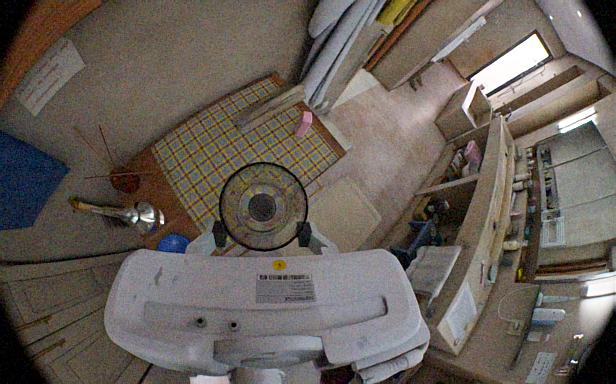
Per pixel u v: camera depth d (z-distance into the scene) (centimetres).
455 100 221.2
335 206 143.7
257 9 29.2
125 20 12.5
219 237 14.4
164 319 6.8
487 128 153.0
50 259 20.5
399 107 195.9
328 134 57.2
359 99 178.1
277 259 12.0
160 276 8.7
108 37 12.2
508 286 59.5
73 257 33.5
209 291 8.9
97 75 15.3
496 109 228.2
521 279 56.8
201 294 8.6
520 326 35.4
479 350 45.2
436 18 102.7
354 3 33.8
